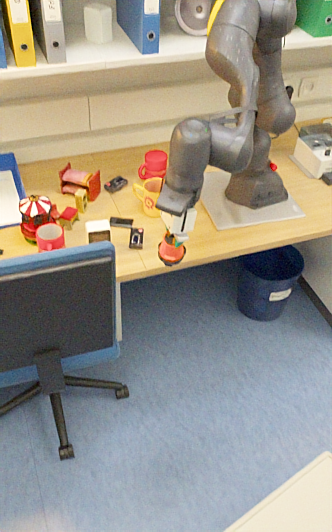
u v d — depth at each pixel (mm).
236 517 1774
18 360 1465
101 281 1321
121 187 1826
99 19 1509
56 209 1696
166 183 1162
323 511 1385
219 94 1989
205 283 2573
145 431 1987
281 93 1496
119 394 2051
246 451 1948
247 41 1180
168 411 2053
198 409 2066
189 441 1966
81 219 1703
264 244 1661
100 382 2024
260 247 1664
